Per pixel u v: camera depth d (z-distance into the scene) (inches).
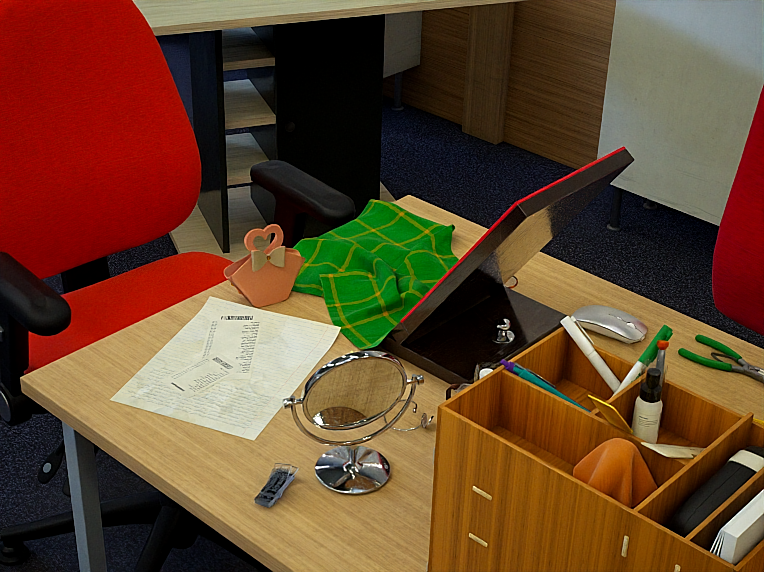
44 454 110.66
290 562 58.78
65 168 89.34
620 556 47.80
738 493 47.82
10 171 86.50
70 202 90.25
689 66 131.61
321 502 62.38
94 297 92.64
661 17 131.78
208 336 74.42
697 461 49.40
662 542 46.08
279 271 77.23
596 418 51.54
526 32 159.40
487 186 157.02
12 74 85.37
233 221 145.16
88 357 72.34
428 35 170.63
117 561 99.77
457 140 168.23
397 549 59.72
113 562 99.67
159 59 92.39
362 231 85.74
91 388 69.83
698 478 50.16
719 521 47.19
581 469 50.58
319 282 79.31
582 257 142.68
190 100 176.96
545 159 164.05
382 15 132.18
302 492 62.98
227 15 118.88
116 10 89.36
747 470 49.72
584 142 159.42
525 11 158.34
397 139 167.96
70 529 97.93
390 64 169.00
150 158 93.31
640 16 133.43
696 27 129.45
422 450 66.05
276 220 94.48
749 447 51.16
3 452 110.74
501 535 52.02
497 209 151.92
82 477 73.31
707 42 129.22
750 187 90.51
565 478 48.29
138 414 67.97
